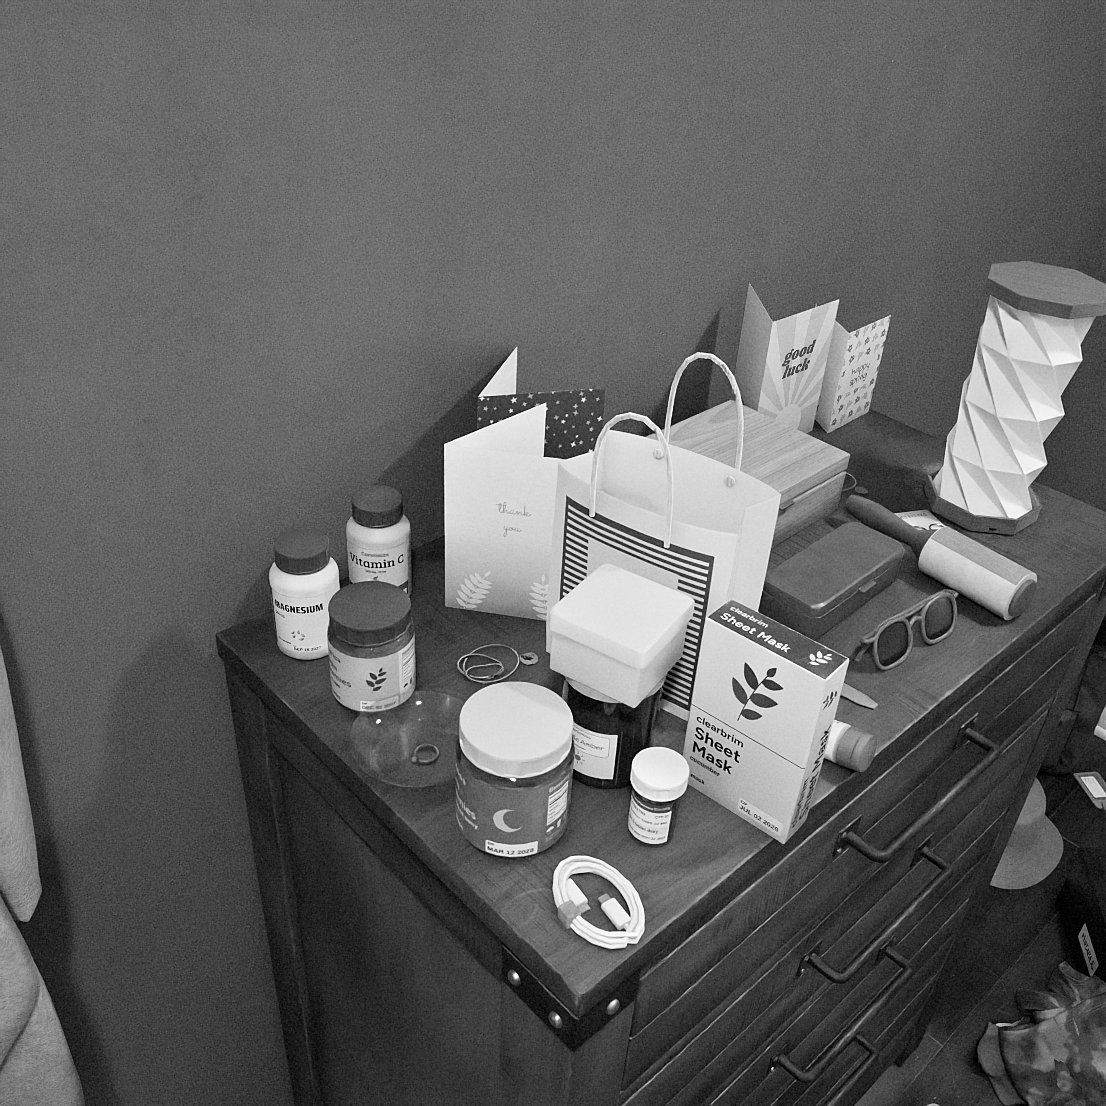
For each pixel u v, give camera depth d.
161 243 0.828
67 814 1.012
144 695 1.012
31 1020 0.877
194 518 0.962
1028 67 1.633
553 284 1.141
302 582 0.928
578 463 0.905
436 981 0.935
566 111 1.047
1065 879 2.144
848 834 0.974
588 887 0.784
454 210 1.008
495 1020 0.870
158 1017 1.232
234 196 0.852
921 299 1.729
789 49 1.232
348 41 0.859
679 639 0.822
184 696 1.046
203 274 0.864
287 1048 1.373
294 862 1.111
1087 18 1.694
